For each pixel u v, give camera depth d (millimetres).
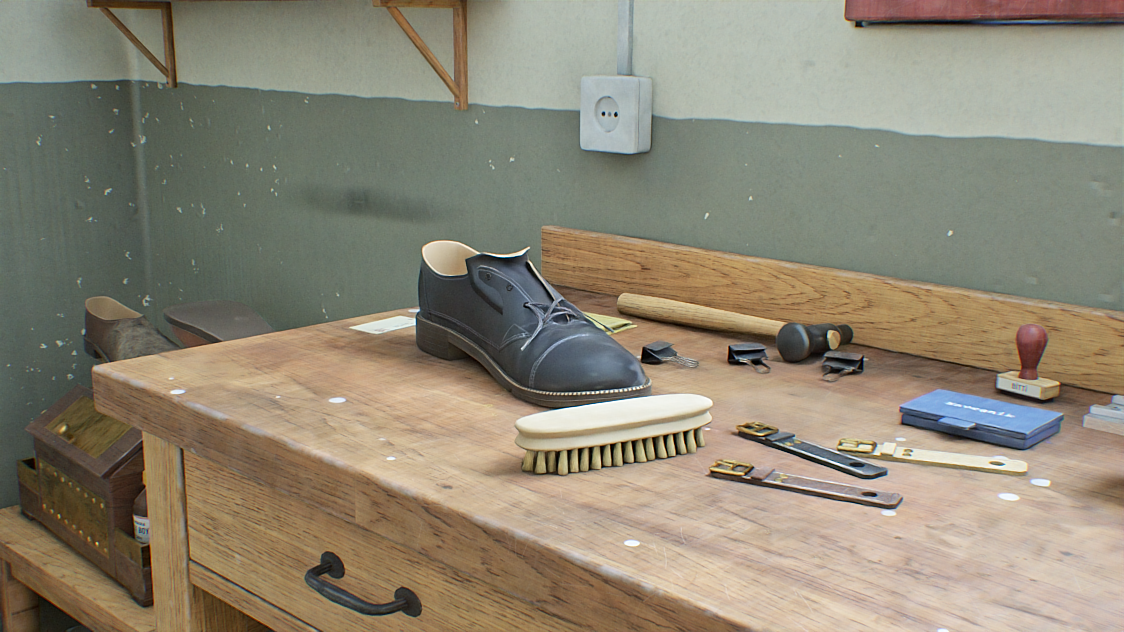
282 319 2095
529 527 823
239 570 1157
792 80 1334
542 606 808
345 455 960
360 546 1013
